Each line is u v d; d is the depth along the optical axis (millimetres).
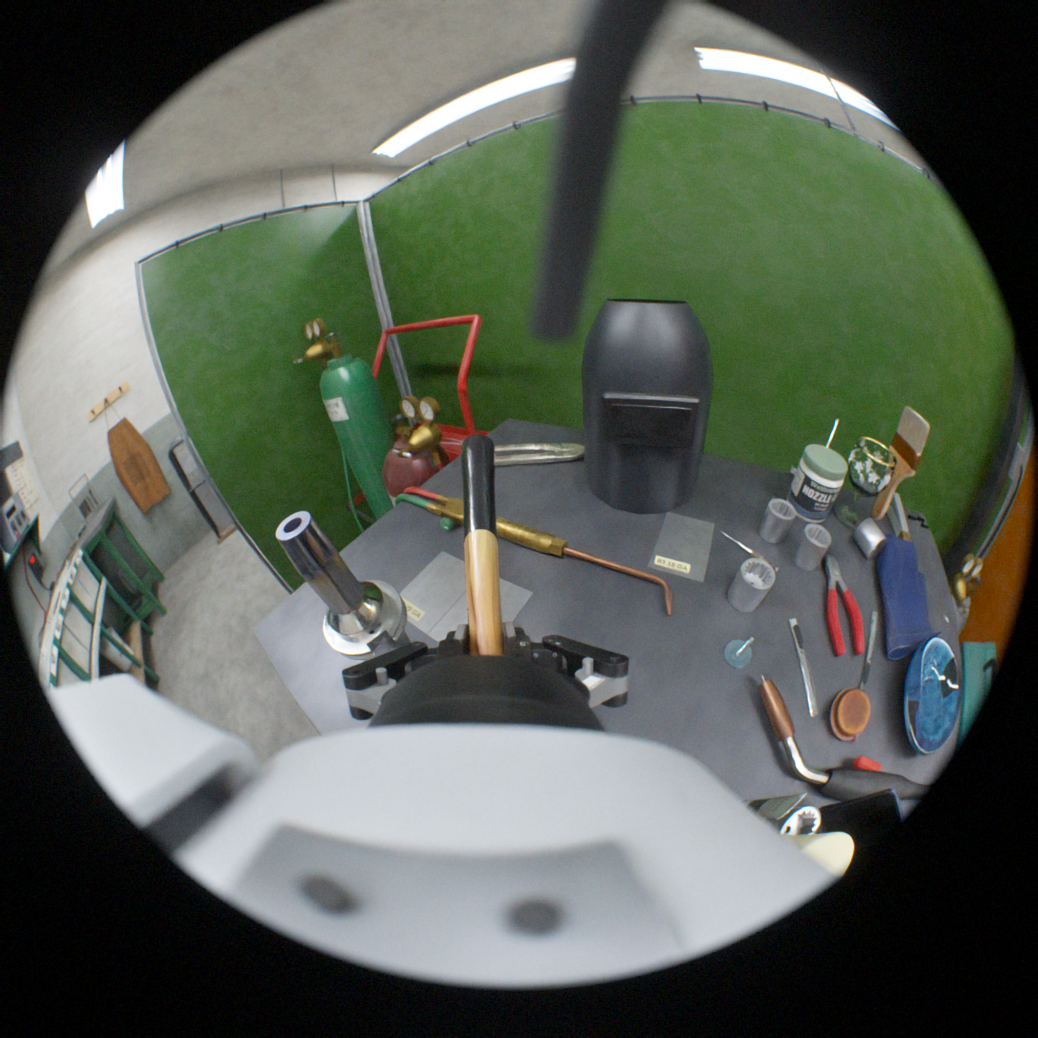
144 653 936
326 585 214
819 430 552
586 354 438
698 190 418
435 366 1169
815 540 327
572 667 141
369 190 2456
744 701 219
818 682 196
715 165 353
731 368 628
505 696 61
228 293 598
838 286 351
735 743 186
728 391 662
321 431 1045
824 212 267
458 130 1948
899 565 230
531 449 664
